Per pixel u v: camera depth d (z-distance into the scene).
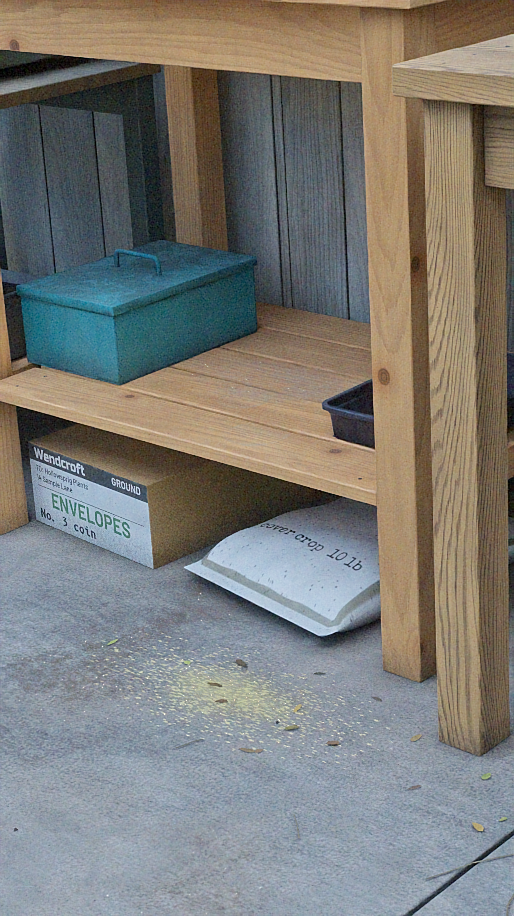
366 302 2.895
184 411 2.515
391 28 1.974
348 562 2.420
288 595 2.420
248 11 2.129
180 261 2.789
